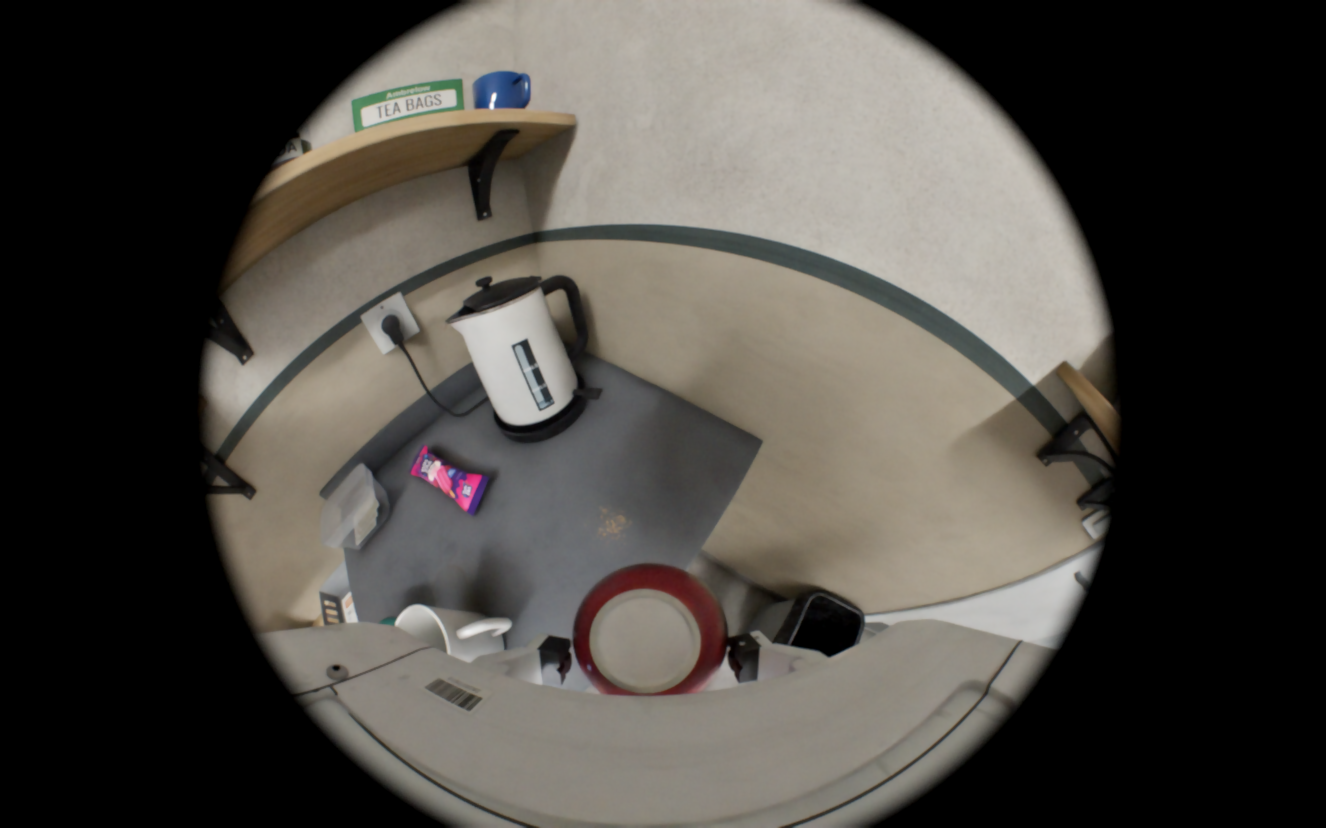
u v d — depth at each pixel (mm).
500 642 153
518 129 141
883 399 203
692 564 980
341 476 207
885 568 325
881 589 364
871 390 208
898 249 115
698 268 257
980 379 107
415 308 269
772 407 318
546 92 138
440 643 123
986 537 135
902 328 151
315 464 159
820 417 275
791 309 222
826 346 220
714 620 73
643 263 297
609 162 208
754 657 63
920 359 152
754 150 131
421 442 338
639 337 399
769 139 116
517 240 364
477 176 218
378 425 276
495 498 282
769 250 195
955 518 176
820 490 344
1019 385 71
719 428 376
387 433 288
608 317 415
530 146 207
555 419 356
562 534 259
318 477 166
